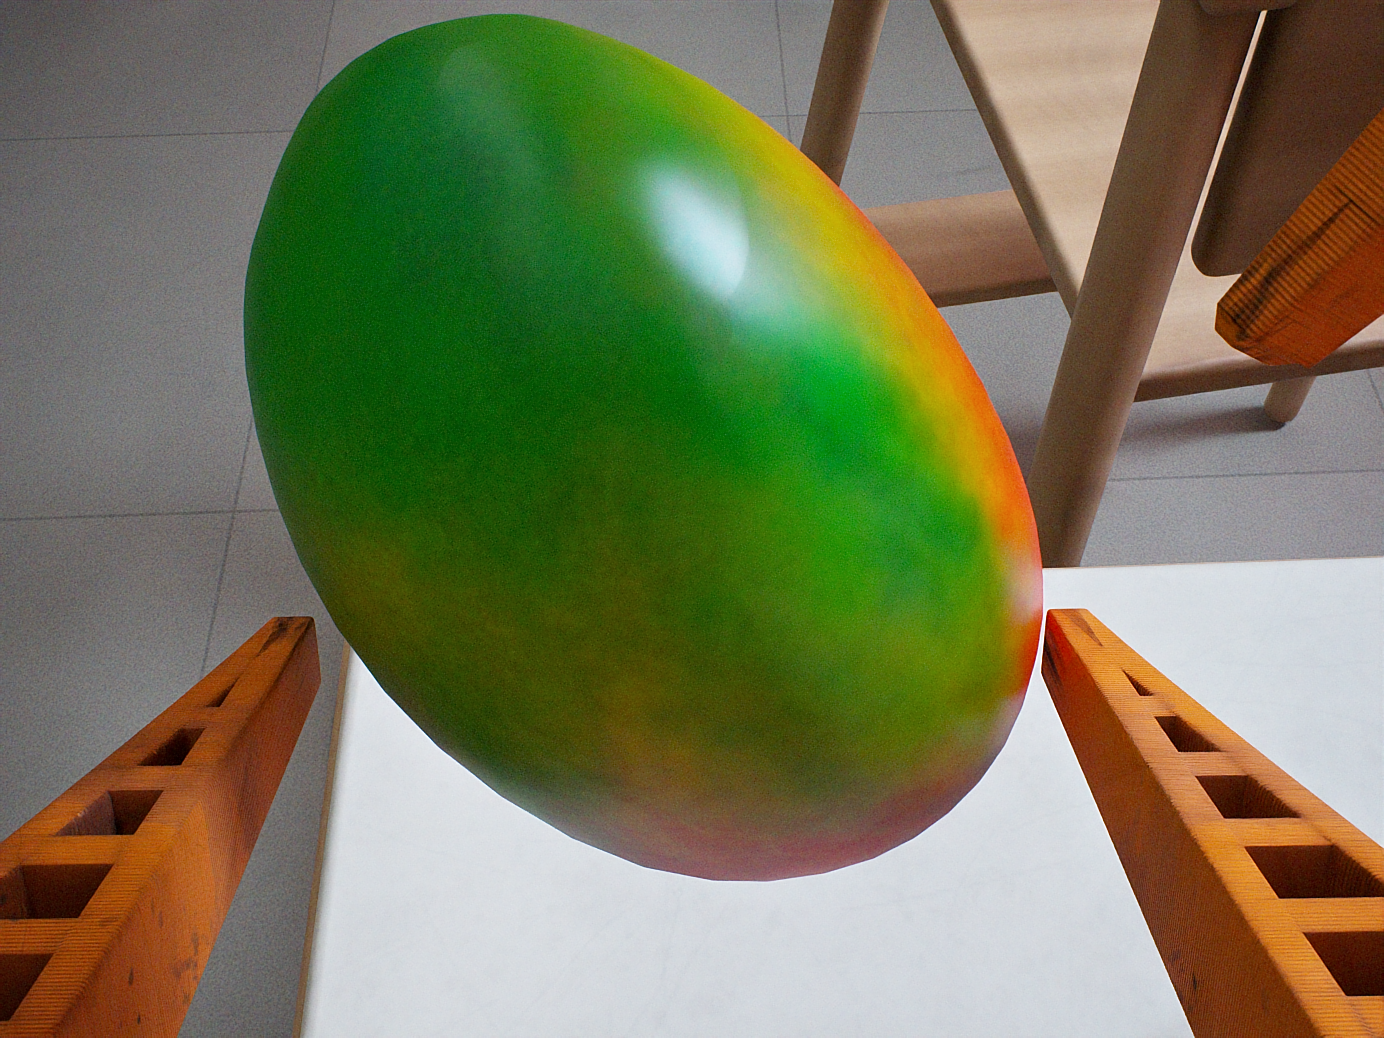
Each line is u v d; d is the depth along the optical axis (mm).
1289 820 107
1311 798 110
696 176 107
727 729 116
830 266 114
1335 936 94
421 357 105
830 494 111
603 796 125
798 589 112
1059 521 587
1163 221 492
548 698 117
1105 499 1258
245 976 1019
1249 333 94
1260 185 496
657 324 103
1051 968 262
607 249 102
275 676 130
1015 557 128
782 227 112
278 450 121
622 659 113
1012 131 671
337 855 276
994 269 971
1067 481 573
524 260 102
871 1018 257
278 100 1583
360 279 106
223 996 1011
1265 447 1290
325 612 1196
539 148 103
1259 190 497
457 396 105
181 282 1420
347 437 111
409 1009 258
